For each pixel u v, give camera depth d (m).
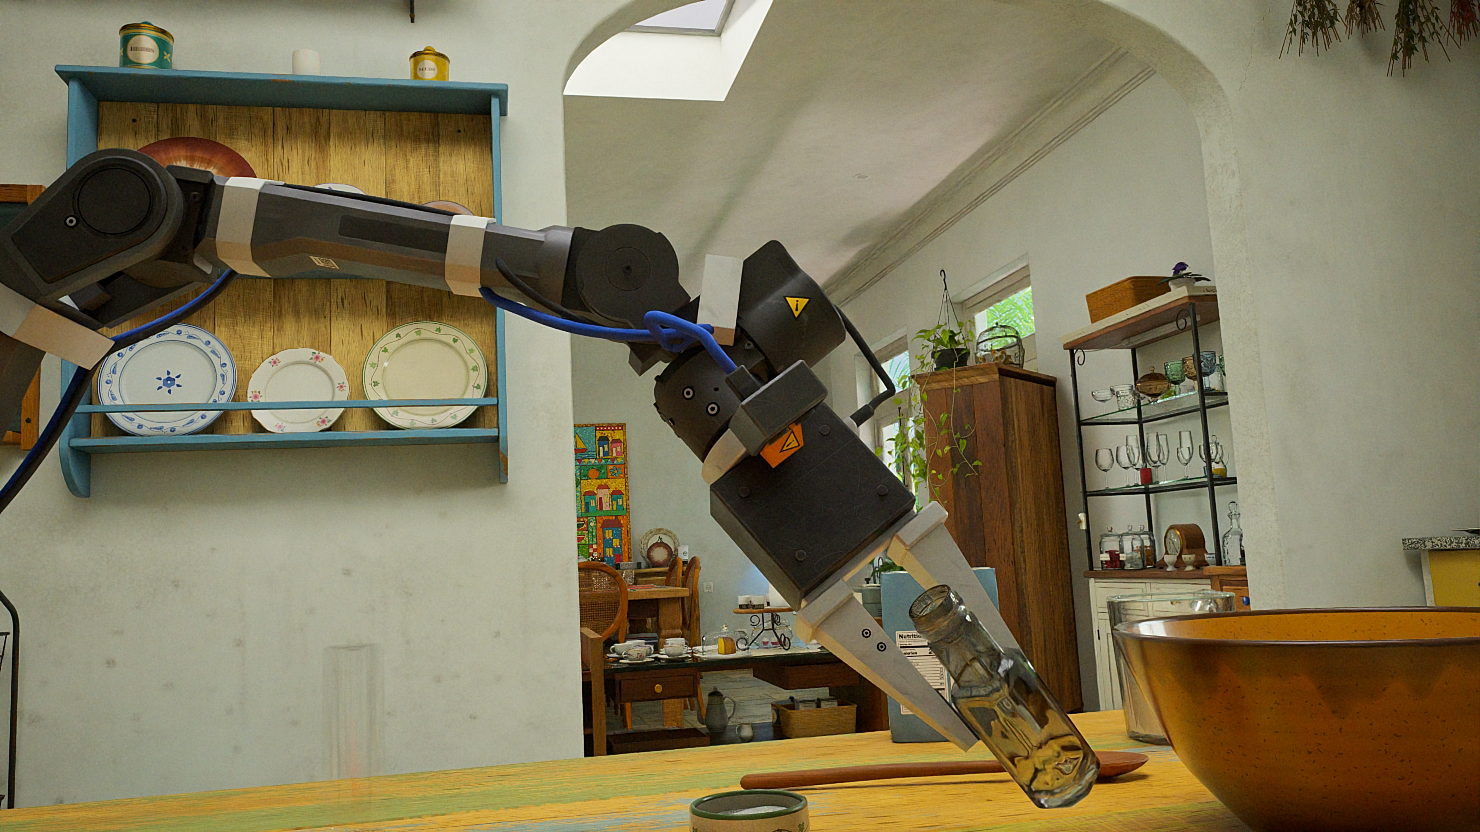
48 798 2.213
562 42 2.653
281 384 2.389
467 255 0.633
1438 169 3.162
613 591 6.311
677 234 7.579
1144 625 0.710
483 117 2.576
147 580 2.304
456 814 0.792
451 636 2.418
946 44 4.918
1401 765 0.524
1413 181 3.138
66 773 2.225
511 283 0.632
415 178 2.523
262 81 2.348
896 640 0.997
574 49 2.660
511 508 2.482
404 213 0.635
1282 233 3.020
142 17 2.453
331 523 2.396
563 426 2.531
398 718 2.373
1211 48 3.051
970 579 0.605
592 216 7.091
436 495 2.451
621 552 9.114
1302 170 3.062
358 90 2.415
